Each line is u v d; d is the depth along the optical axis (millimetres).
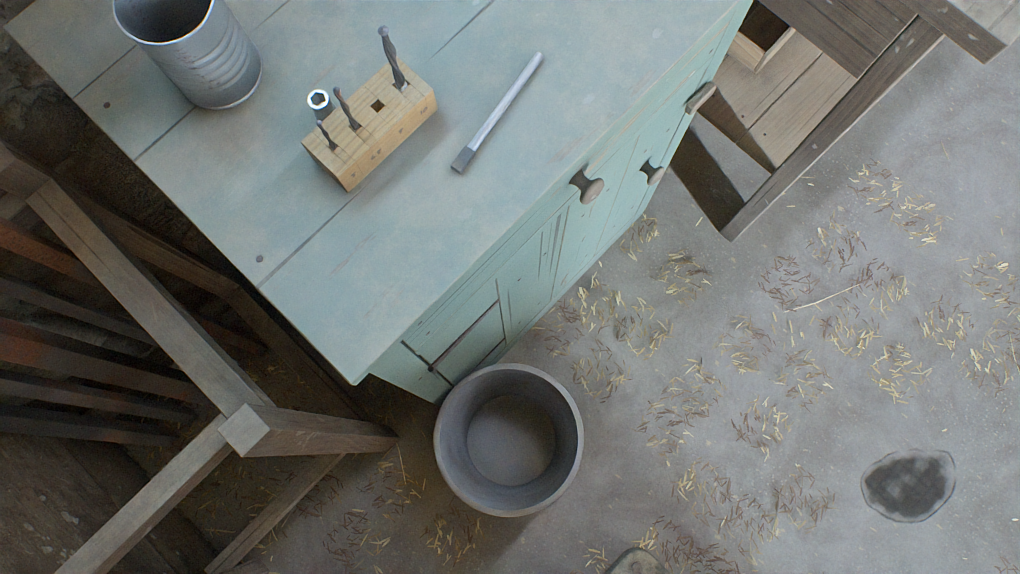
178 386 1332
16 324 952
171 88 700
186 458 780
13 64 795
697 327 1553
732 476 1486
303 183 677
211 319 1309
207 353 805
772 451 1496
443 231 666
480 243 663
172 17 664
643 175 1198
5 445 1170
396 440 1480
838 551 1453
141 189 1070
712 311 1561
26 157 834
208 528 1473
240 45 649
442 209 670
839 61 932
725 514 1470
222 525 1474
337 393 1371
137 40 583
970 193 1613
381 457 1501
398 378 855
